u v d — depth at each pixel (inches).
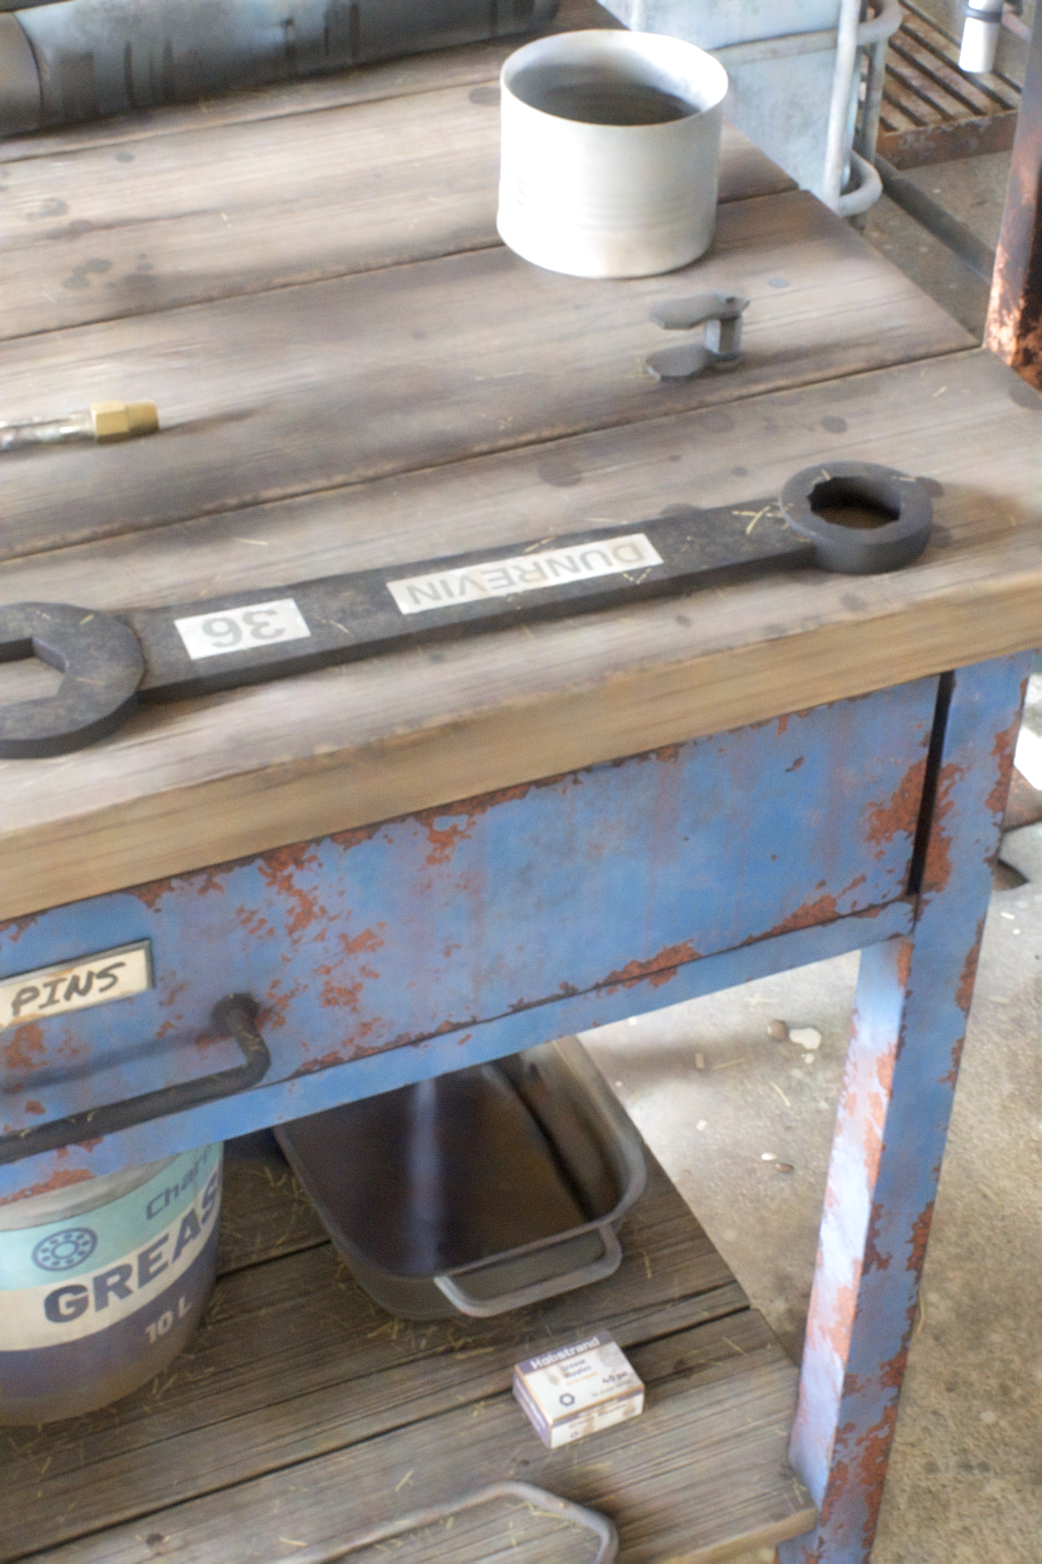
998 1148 78.85
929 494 43.83
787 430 45.21
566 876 43.97
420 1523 58.66
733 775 44.20
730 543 41.82
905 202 107.41
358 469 43.98
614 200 48.07
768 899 46.40
